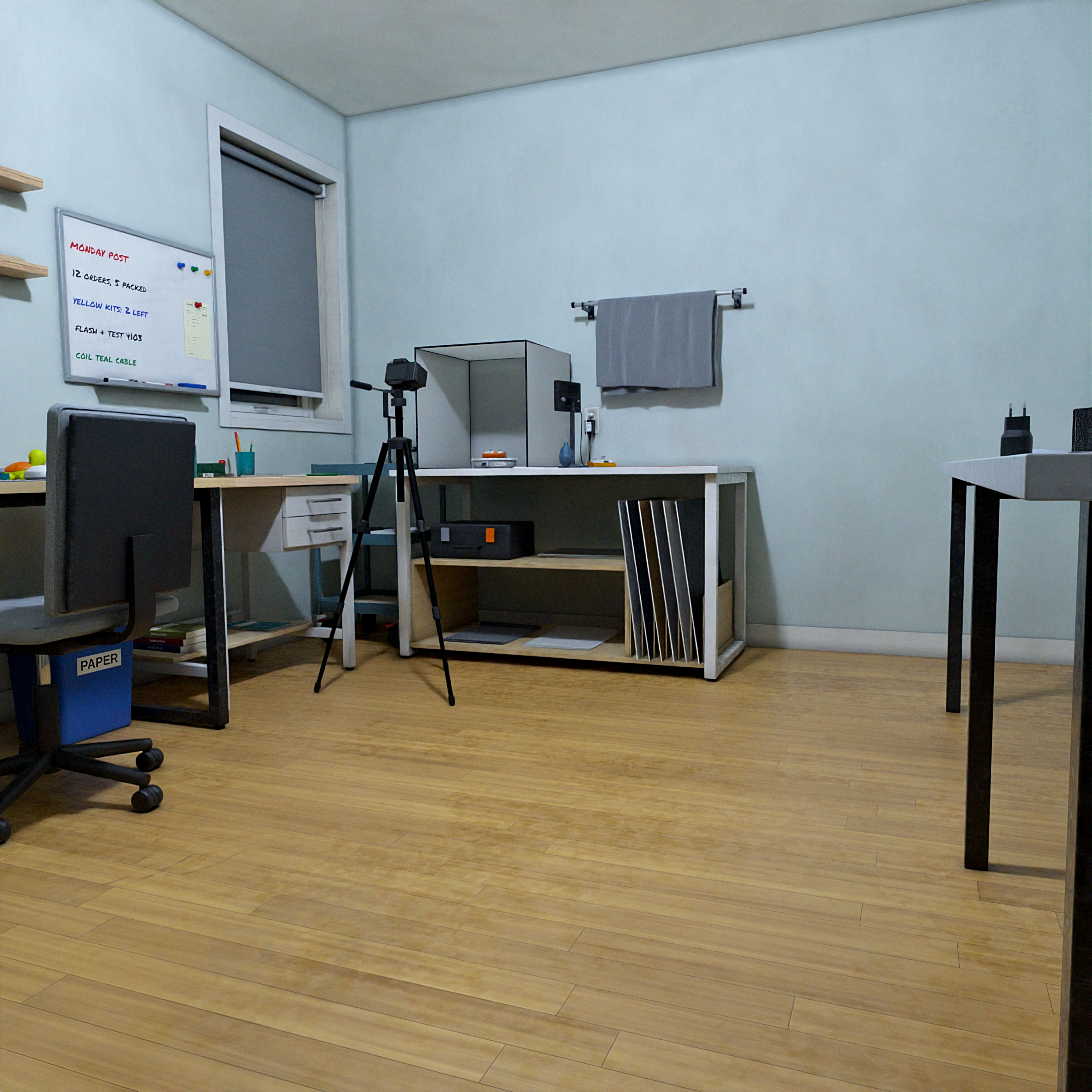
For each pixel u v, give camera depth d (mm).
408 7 3389
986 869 1716
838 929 1509
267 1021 1273
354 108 4325
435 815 2028
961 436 3544
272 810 2069
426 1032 1244
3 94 2788
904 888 1652
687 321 3789
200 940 1496
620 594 4116
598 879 1702
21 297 2859
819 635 3798
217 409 3670
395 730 2697
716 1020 1264
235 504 3200
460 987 1351
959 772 2273
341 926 1537
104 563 1934
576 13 3447
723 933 1500
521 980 1368
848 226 3633
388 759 2426
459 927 1529
